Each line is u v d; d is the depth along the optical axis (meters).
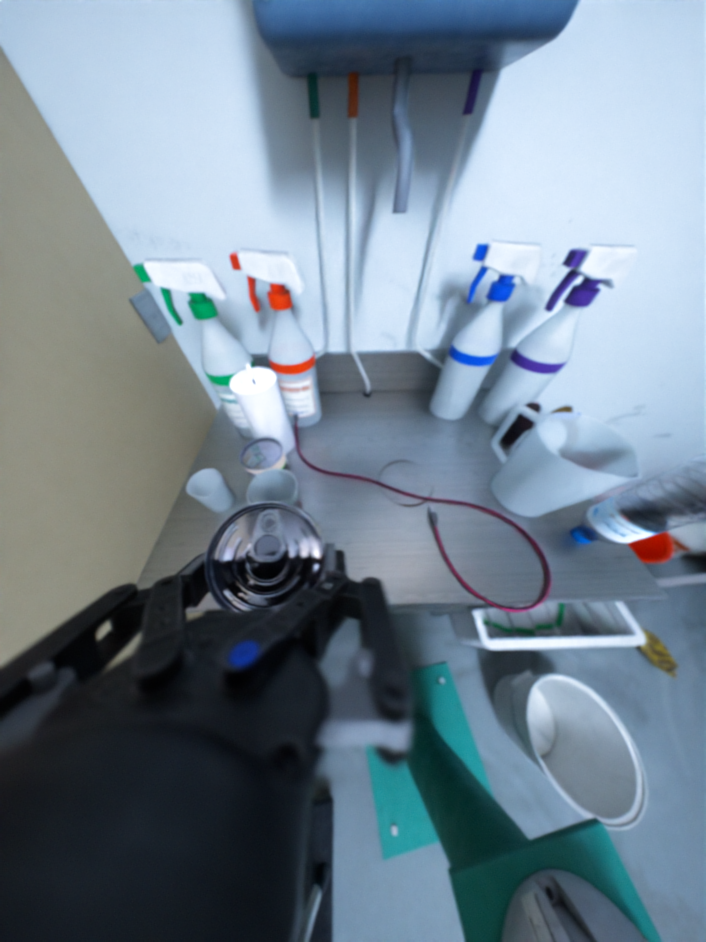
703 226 0.355
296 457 0.451
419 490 0.402
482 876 0.285
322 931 0.582
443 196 0.324
